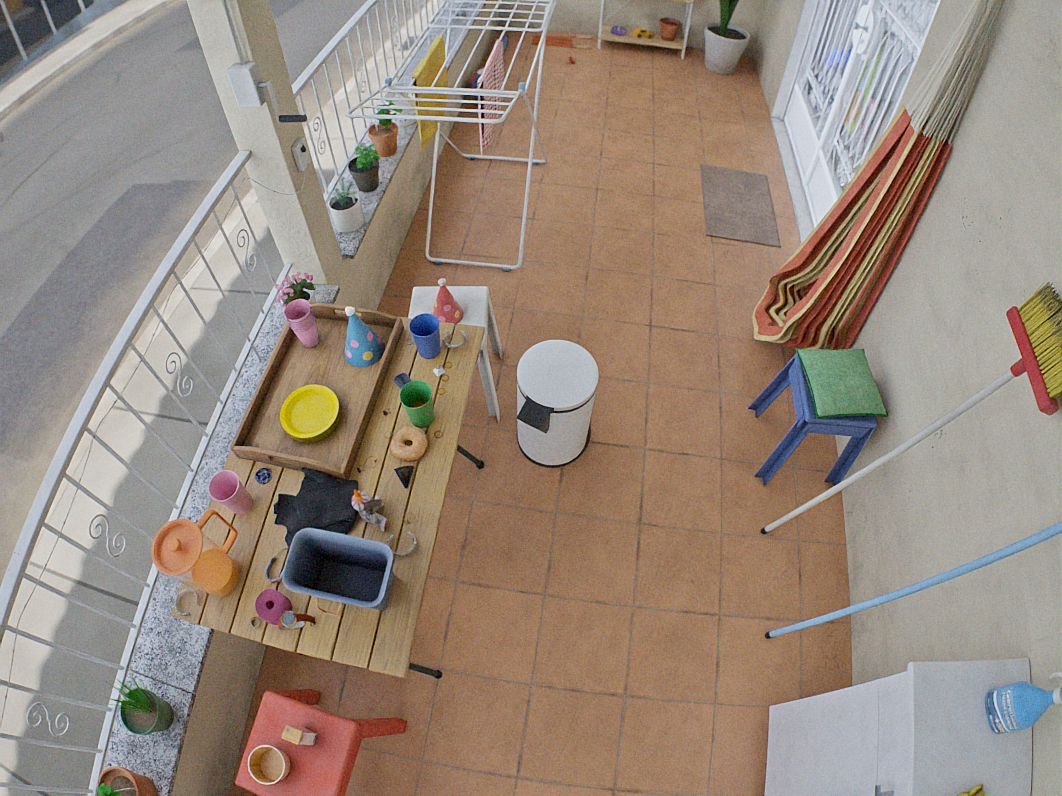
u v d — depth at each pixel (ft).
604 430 7.451
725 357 8.066
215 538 4.150
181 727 4.110
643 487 7.038
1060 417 3.293
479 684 5.832
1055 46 3.045
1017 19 3.472
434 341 4.843
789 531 6.710
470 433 7.423
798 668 5.843
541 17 13.252
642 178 10.164
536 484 7.061
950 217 4.950
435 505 4.333
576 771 5.352
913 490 5.293
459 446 6.851
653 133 10.973
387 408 4.762
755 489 7.009
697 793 5.190
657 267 8.967
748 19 12.307
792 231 9.521
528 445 6.964
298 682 5.774
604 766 5.375
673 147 10.728
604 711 5.679
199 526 3.560
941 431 4.926
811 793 4.092
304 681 5.784
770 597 6.290
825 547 6.587
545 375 6.153
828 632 6.041
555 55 12.757
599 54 12.829
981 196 4.400
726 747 5.433
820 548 6.583
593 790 5.245
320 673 5.840
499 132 10.913
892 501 5.682
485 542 6.675
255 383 5.943
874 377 6.467
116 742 3.968
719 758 5.374
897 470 5.674
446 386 4.886
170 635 4.528
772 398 7.097
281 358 4.982
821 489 6.994
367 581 4.006
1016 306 3.907
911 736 2.976
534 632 6.133
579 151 10.579
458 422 4.706
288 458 4.298
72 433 3.461
